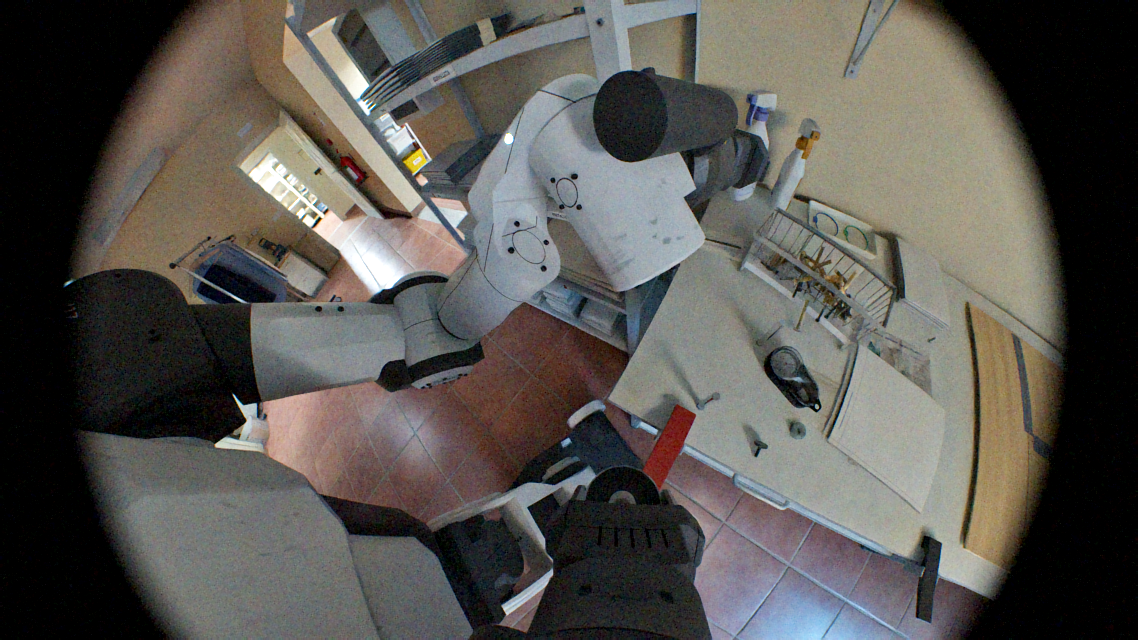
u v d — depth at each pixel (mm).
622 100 69
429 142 1234
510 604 242
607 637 53
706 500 933
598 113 79
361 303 217
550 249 202
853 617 439
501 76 664
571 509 163
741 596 688
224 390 97
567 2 370
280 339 135
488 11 443
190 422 72
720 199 552
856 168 338
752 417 345
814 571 622
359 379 208
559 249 845
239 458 76
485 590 202
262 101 1418
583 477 552
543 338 1512
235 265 1055
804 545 694
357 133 1760
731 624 638
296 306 156
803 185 470
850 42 168
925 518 160
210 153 1207
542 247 195
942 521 141
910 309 292
